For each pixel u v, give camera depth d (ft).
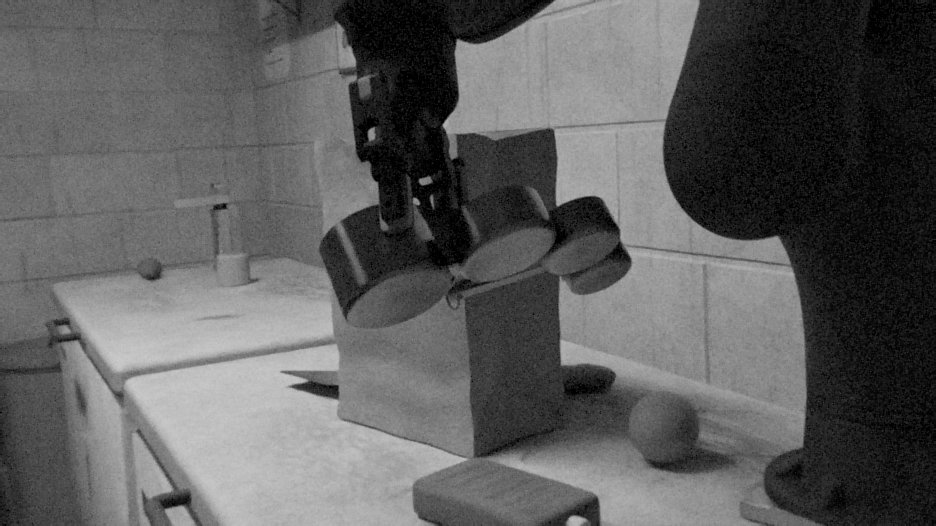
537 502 2.660
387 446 3.575
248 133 11.342
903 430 2.542
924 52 2.495
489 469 2.938
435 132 2.235
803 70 2.005
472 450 3.356
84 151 10.556
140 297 7.639
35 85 10.302
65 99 10.430
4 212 10.258
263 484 3.264
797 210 2.137
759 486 3.009
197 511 3.397
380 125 2.001
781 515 2.689
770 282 4.258
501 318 3.513
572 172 5.547
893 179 2.543
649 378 4.321
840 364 2.621
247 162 11.368
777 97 2.019
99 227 10.687
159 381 4.817
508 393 3.557
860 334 2.576
